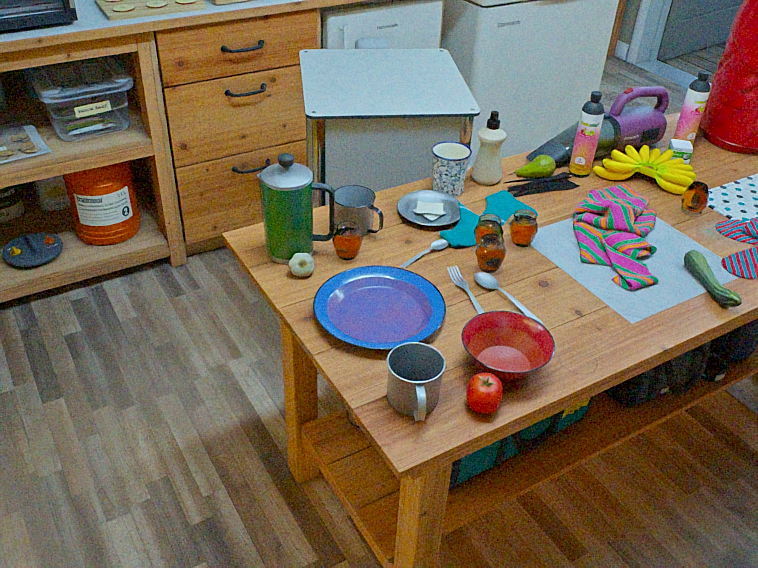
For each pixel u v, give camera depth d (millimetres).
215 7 2310
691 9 4575
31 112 2558
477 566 1817
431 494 1310
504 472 1733
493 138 1707
